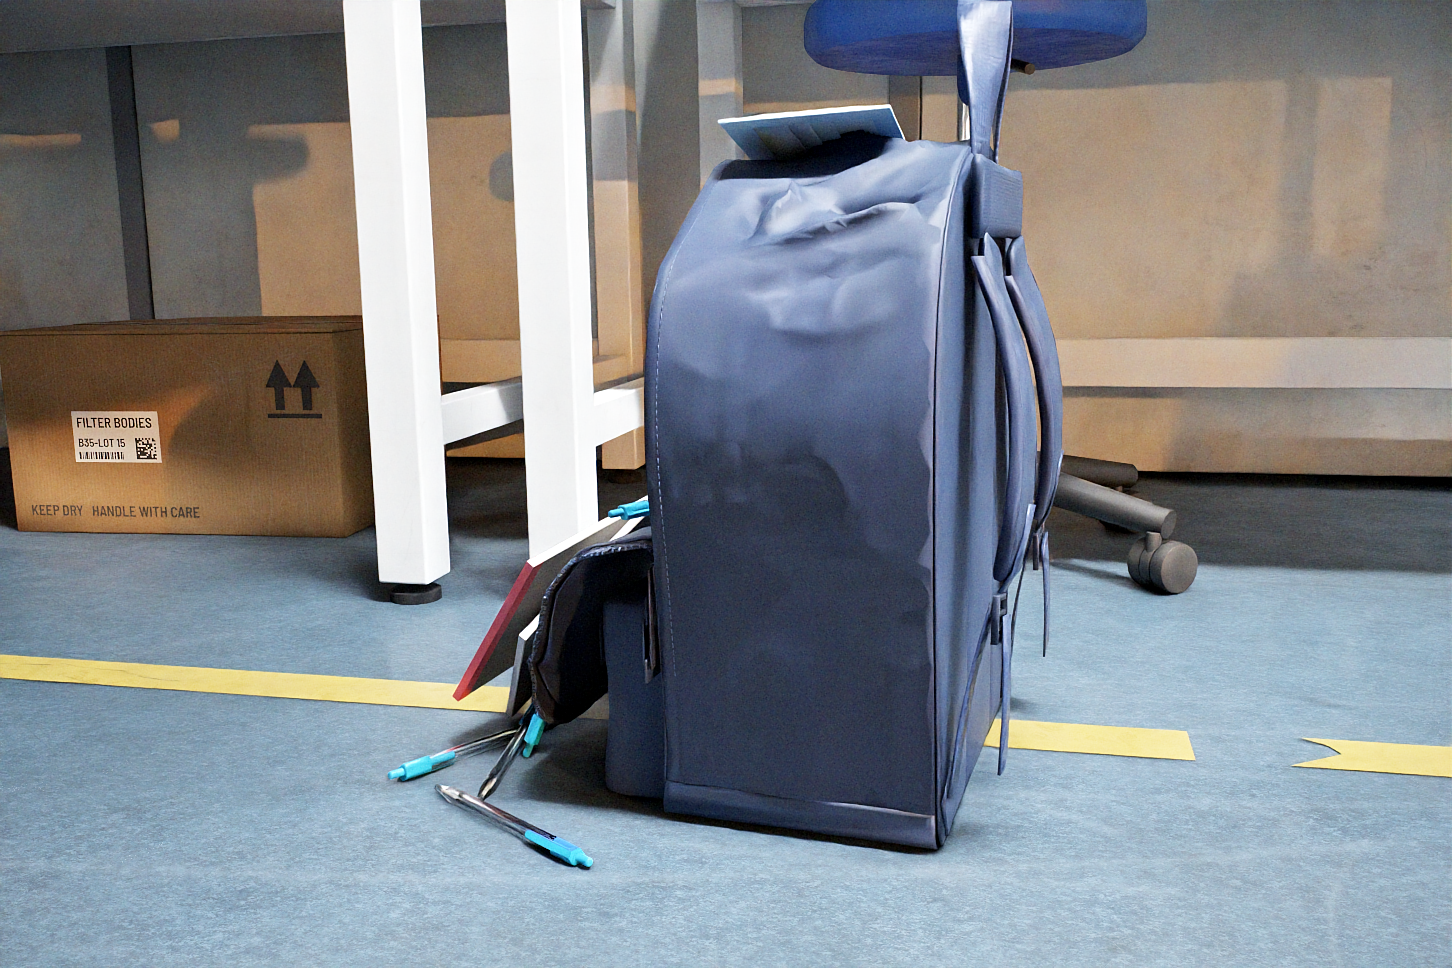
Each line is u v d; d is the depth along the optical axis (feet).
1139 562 3.930
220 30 5.978
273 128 6.487
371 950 1.971
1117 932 1.985
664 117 6.025
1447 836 2.285
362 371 5.013
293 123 6.458
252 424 4.872
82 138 6.745
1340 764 2.601
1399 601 3.777
